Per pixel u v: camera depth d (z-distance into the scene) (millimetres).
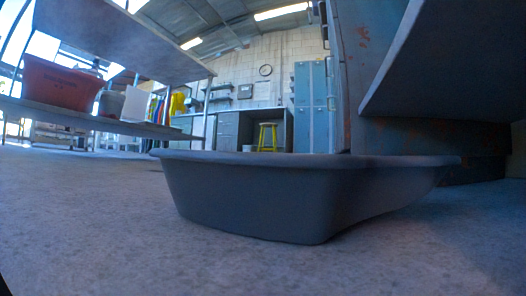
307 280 84
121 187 248
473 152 277
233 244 129
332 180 117
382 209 147
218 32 3492
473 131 281
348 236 144
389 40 379
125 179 326
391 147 362
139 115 3071
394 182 141
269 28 3558
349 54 412
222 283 77
